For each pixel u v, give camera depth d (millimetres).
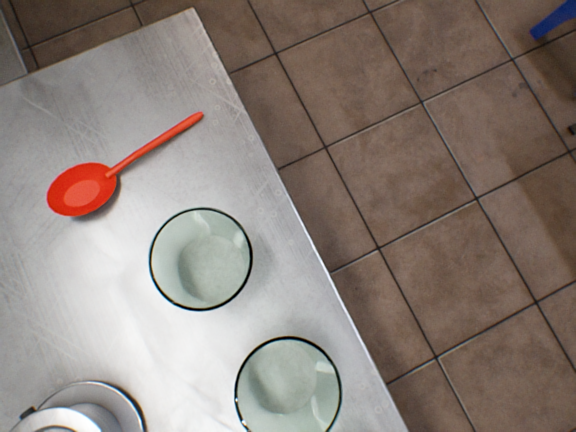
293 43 1429
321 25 1444
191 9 487
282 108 1387
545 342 1289
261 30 1432
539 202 1365
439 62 1437
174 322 426
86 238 437
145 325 424
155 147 446
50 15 1412
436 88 1420
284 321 430
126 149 455
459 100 1416
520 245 1338
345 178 1354
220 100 469
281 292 435
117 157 453
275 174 457
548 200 1367
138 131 459
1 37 643
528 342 1287
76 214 421
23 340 418
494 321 1294
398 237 1330
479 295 1306
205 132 462
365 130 1385
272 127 1374
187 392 415
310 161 1359
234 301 432
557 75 1445
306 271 440
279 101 1390
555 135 1407
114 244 437
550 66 1450
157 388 415
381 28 1451
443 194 1357
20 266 430
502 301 1305
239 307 431
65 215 416
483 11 1477
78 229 438
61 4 1421
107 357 418
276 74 1407
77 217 440
